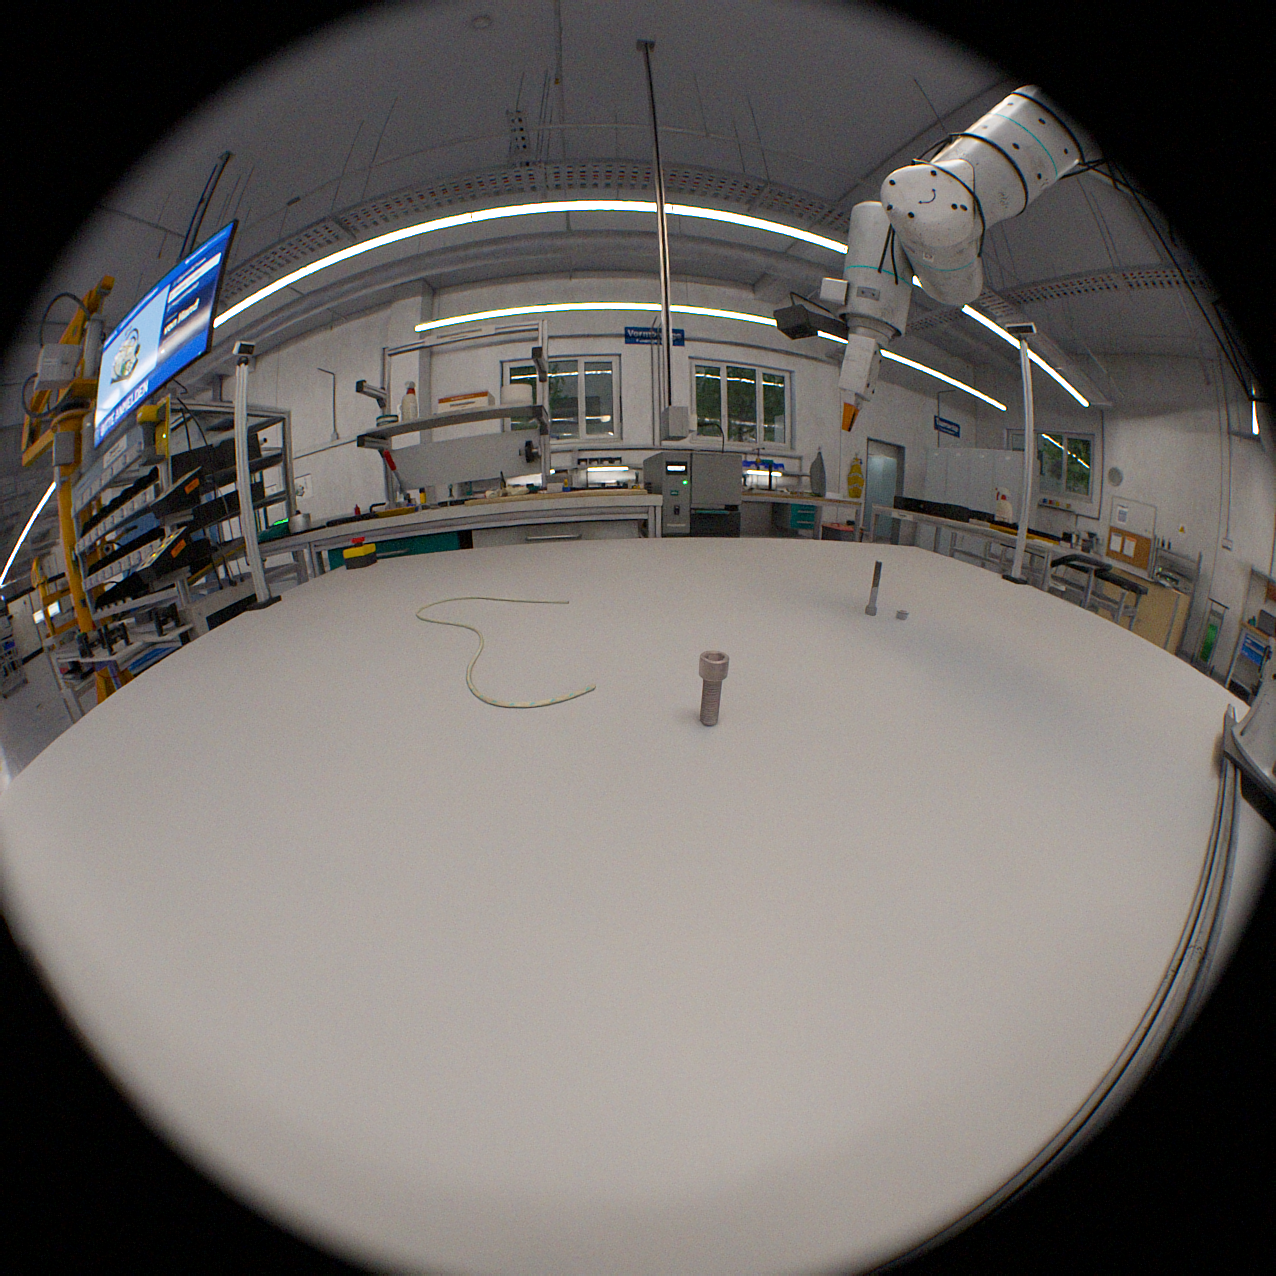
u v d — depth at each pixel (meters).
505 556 0.833
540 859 0.145
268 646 0.369
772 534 5.640
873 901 0.110
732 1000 0.085
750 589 0.533
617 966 0.101
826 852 0.138
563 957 0.103
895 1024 0.061
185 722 0.198
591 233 2.573
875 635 0.366
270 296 2.307
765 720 0.238
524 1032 0.075
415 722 0.238
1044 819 0.113
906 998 0.068
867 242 0.247
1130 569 2.375
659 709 0.256
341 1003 0.068
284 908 0.095
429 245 2.731
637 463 5.329
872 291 0.285
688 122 1.182
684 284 4.242
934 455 3.691
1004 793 0.141
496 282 3.982
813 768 0.191
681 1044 0.073
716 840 0.153
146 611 0.606
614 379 4.899
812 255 2.839
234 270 0.935
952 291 0.226
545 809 0.173
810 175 1.599
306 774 0.177
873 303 0.294
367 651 0.352
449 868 0.136
